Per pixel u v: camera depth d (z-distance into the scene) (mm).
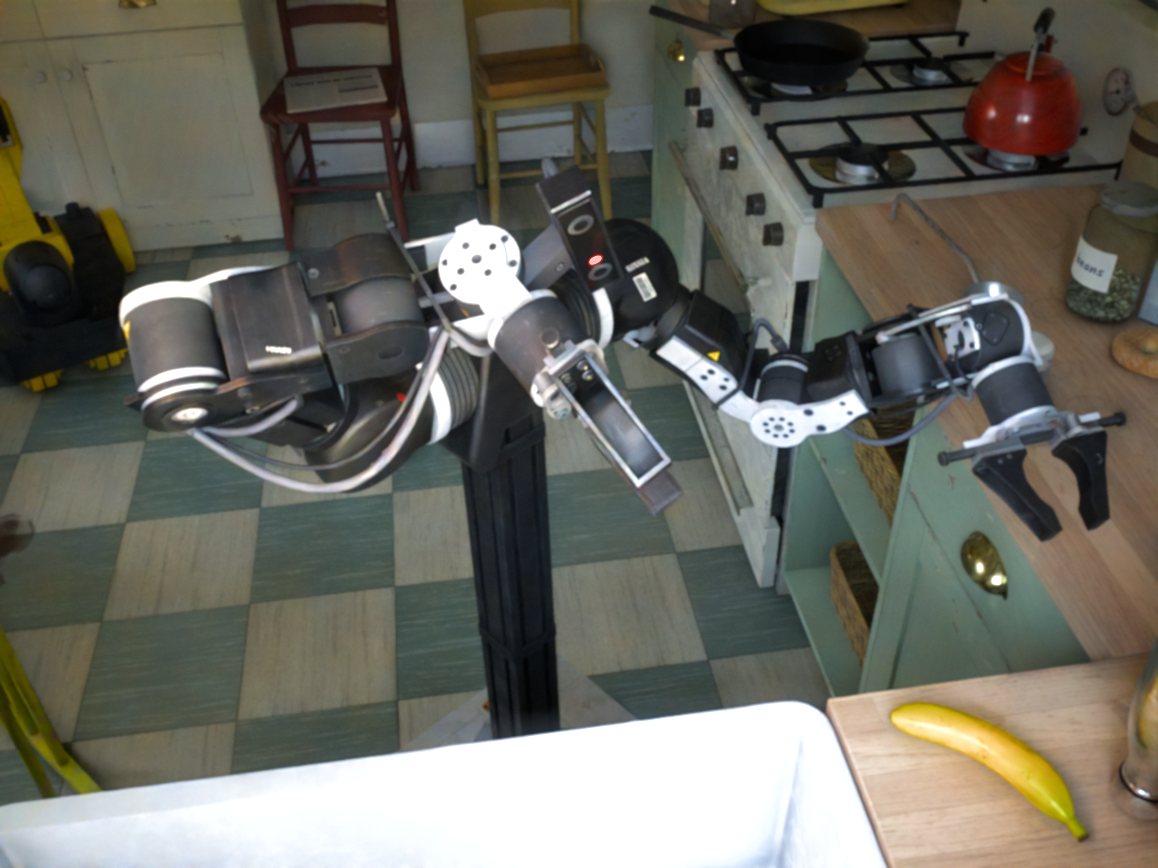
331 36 3697
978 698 1028
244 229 3593
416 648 2275
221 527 2568
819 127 2085
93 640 2310
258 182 3496
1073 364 1431
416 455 2754
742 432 2289
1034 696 1028
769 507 2175
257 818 991
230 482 2691
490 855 1076
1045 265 1623
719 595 2369
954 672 1498
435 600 2377
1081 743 987
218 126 3371
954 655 1492
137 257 3555
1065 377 1409
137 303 729
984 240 1683
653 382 2966
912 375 1060
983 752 957
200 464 2746
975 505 1363
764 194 1963
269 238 3625
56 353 2933
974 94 1931
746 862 1149
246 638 2306
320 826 1011
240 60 3261
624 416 692
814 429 1137
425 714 2147
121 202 3473
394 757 1004
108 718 2155
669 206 3046
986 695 1030
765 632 2286
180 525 2577
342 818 1009
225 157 3433
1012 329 1015
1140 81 1822
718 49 2385
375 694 2187
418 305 765
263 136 3409
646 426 2822
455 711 1569
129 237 3553
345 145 3919
